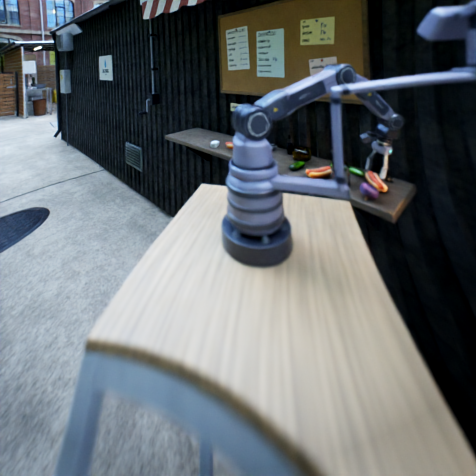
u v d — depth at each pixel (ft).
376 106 3.047
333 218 2.873
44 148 17.106
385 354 1.859
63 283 6.706
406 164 3.890
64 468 1.942
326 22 4.528
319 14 4.617
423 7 3.658
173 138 6.391
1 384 5.594
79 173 12.627
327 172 3.931
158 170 9.175
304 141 4.974
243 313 1.926
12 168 14.206
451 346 3.929
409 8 3.803
